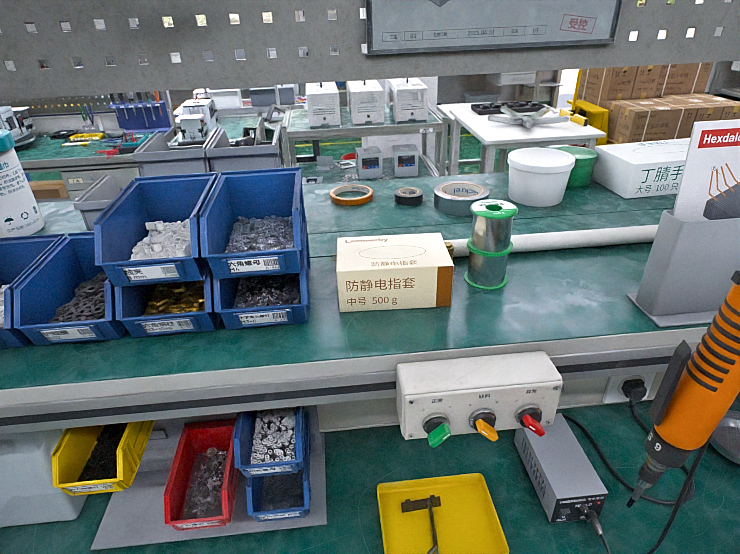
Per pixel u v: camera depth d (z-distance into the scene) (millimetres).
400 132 2586
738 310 331
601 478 766
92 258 656
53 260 596
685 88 4838
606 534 688
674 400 384
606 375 567
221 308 541
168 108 2924
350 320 578
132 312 558
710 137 490
